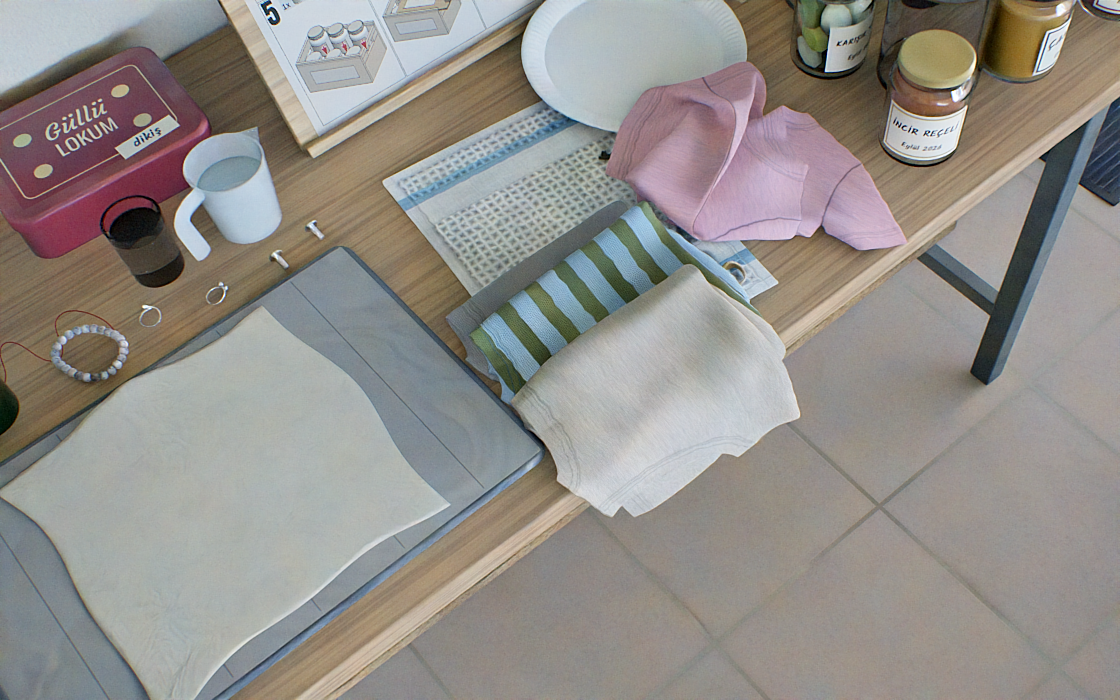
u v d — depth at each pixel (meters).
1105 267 2.083
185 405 1.083
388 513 1.014
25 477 1.053
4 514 1.036
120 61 1.244
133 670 0.956
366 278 1.146
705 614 1.800
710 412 1.060
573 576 1.844
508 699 1.751
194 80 1.311
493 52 1.306
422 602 0.980
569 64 1.278
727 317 1.066
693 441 1.065
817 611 1.792
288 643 0.961
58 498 1.040
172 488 1.039
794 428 1.955
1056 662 1.731
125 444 1.065
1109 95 1.231
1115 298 2.049
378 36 1.241
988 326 1.873
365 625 0.973
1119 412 1.935
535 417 1.040
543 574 1.849
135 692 0.947
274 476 1.039
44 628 0.979
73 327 1.138
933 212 1.157
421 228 1.181
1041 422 1.934
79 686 0.952
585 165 1.211
